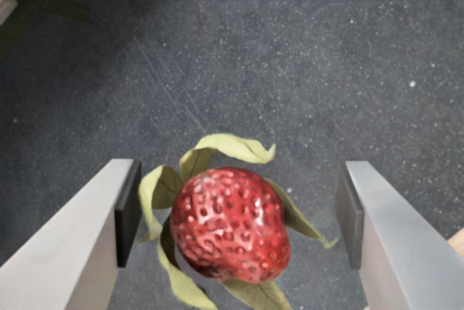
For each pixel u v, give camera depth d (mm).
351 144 1548
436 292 125
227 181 179
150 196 172
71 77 2175
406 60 1520
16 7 2080
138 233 1854
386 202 165
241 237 172
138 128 1949
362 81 1571
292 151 1634
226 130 1764
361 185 176
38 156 2176
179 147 1843
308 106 1638
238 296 191
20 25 2098
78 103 2125
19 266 133
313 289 1517
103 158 2002
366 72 1570
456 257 138
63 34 2251
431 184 1420
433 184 1417
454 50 1461
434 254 139
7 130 2302
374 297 152
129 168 187
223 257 175
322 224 1542
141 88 1981
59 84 2201
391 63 1539
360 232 166
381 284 144
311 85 1648
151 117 1930
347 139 1557
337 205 195
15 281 128
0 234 2192
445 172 1409
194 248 177
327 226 1534
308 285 1526
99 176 181
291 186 1613
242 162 1711
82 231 149
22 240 2123
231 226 174
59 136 2140
